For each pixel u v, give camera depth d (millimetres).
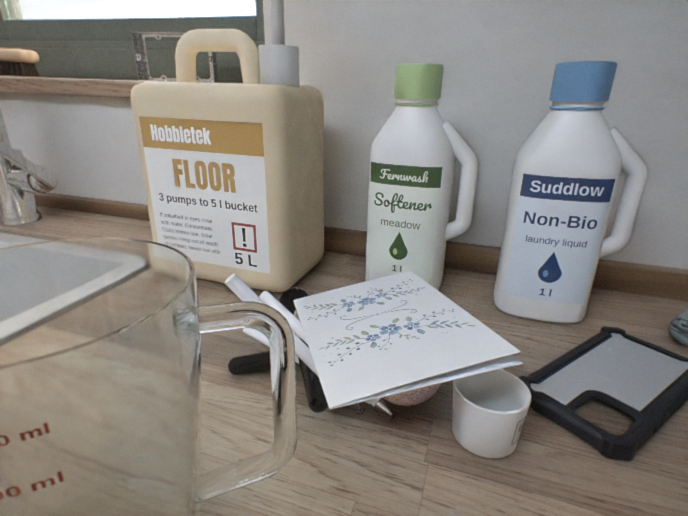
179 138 464
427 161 441
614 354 380
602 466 283
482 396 318
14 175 666
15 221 692
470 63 517
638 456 292
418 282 380
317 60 573
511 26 492
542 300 444
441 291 517
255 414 320
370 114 574
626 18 458
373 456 286
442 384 355
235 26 770
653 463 287
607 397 325
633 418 324
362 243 618
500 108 523
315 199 529
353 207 627
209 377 359
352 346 290
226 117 437
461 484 267
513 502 257
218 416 318
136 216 737
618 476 276
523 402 292
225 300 486
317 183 528
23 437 132
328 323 331
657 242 517
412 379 242
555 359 370
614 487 269
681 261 516
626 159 406
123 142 720
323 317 343
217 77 728
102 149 739
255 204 459
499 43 501
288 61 450
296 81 464
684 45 451
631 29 460
